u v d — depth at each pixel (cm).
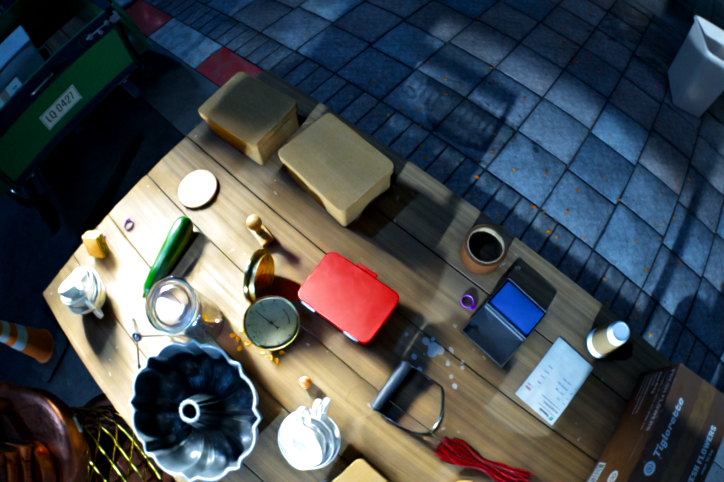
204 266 86.7
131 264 86.9
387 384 75.0
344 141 87.6
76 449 79.0
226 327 81.6
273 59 215.1
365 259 87.0
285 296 84.1
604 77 211.2
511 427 73.1
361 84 206.0
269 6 235.4
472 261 81.6
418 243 88.3
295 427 67.3
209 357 76.8
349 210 83.2
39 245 173.5
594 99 203.9
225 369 77.1
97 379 76.2
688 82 185.1
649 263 166.7
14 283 165.0
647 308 158.6
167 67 216.8
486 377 77.2
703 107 192.8
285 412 75.1
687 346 150.5
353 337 74.9
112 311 82.5
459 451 70.2
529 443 71.6
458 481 68.7
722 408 57.3
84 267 80.6
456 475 69.8
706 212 176.7
